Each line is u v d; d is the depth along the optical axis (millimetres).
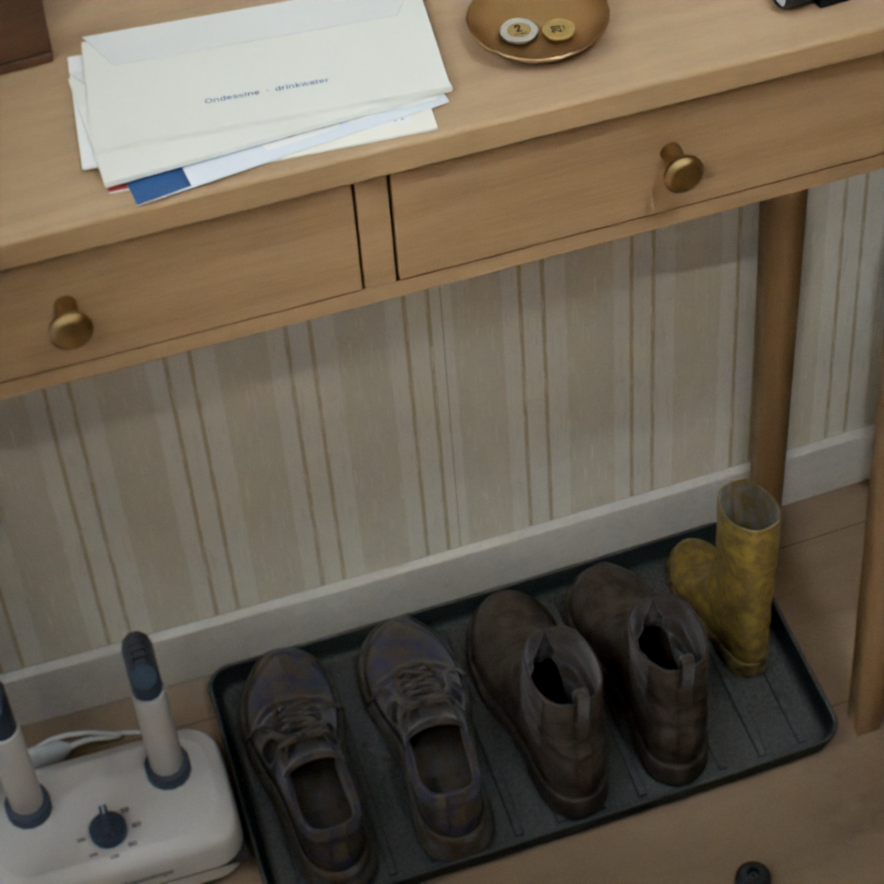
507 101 1360
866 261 2019
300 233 1359
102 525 1866
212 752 1868
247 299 1375
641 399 2019
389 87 1351
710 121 1429
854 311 2055
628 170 1428
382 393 1893
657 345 1983
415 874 1824
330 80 1356
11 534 1833
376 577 2022
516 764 1936
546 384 1961
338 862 1802
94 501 1845
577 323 1928
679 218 1474
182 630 1972
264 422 1862
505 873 1852
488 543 2053
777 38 1407
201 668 2006
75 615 1921
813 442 2151
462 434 1960
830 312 2043
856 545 2135
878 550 1792
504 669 1934
